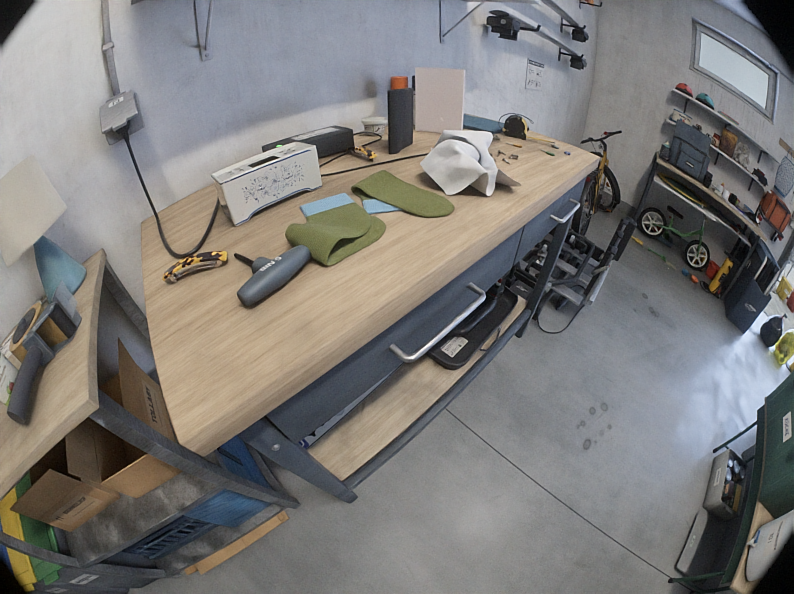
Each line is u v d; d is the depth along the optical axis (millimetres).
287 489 878
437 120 683
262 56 443
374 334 287
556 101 1459
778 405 302
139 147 380
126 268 484
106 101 246
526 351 1266
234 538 650
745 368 921
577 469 855
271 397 226
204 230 391
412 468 940
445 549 720
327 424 871
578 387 1107
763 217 821
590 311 1413
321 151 552
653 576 405
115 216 411
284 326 254
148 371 639
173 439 499
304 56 504
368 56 604
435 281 317
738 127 701
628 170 2030
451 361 1021
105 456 365
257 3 341
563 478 842
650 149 1714
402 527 787
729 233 1330
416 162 528
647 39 1024
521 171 510
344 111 675
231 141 527
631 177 2041
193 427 183
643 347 1208
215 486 448
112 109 252
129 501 373
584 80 1623
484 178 395
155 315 268
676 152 1261
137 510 364
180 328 254
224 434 205
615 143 1988
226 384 212
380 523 800
